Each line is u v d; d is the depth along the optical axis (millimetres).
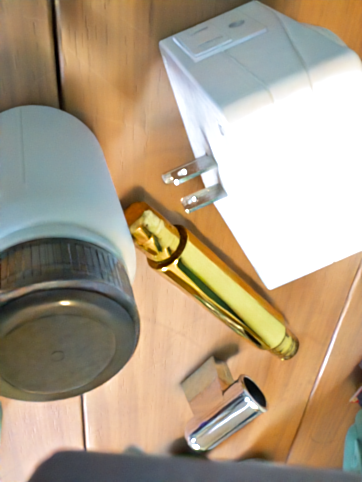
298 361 333
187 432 284
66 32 170
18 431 294
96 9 168
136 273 245
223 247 251
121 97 189
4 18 162
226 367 304
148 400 312
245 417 271
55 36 181
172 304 266
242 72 136
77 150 154
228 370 304
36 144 148
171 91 193
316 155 138
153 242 207
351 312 316
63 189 129
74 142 158
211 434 276
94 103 187
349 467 136
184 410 330
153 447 347
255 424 367
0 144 151
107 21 171
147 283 251
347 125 134
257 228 148
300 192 144
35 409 286
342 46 129
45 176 133
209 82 138
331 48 130
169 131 203
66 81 180
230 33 157
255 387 288
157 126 200
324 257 164
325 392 368
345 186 148
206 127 153
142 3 171
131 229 202
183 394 319
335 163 141
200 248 222
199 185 223
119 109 191
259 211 144
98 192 139
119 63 181
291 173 139
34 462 318
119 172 208
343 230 159
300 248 159
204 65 147
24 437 299
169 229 212
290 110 127
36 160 140
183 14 177
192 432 281
